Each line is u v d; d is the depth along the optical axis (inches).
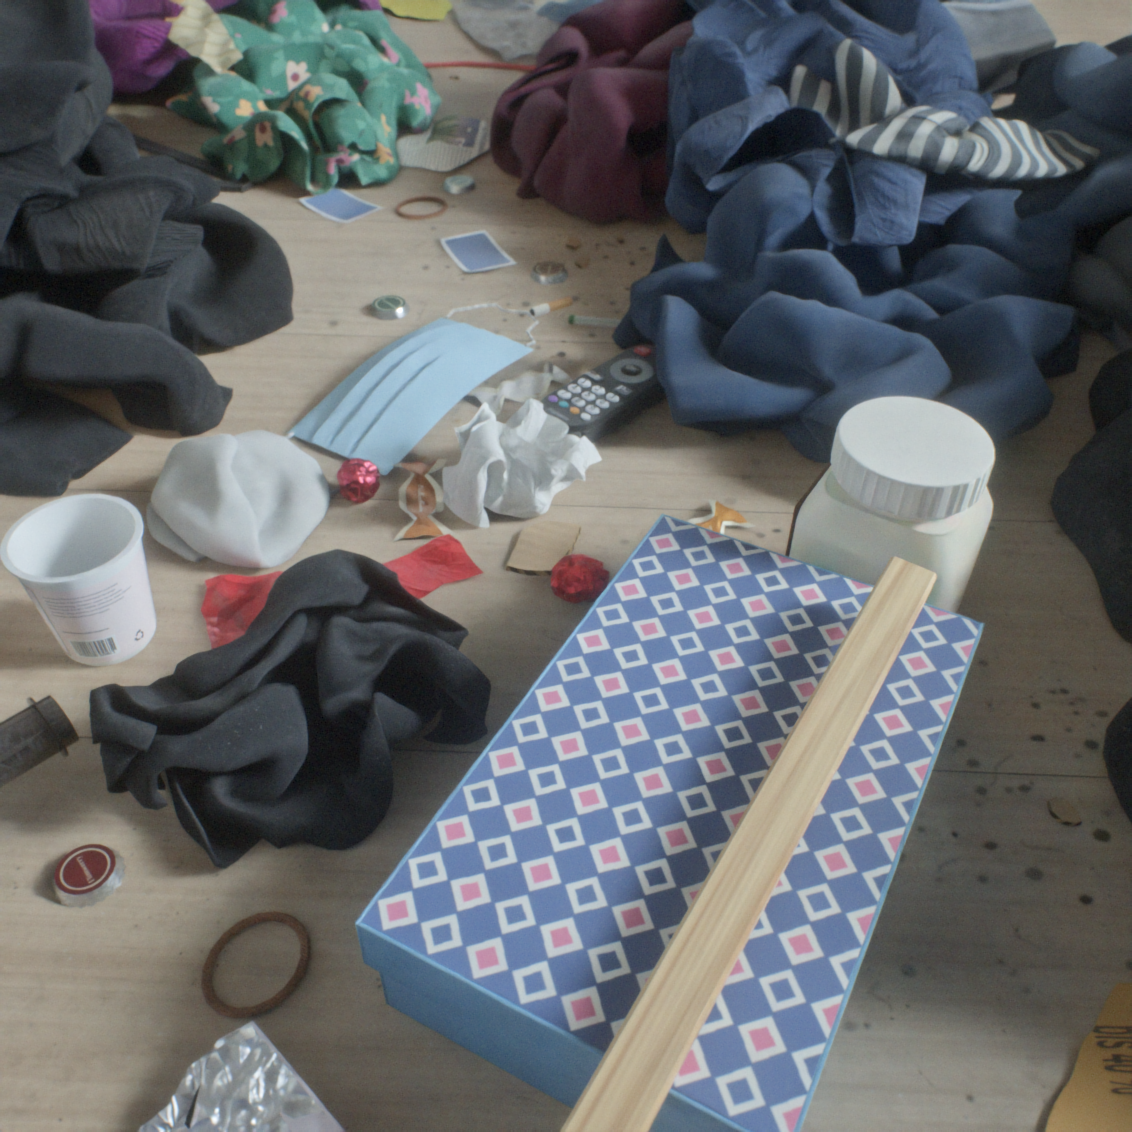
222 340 31.47
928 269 30.85
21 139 30.38
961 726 21.80
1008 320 27.30
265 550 25.04
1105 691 22.51
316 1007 17.46
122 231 29.49
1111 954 18.25
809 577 21.17
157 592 24.41
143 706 19.97
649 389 29.25
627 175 36.51
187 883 19.07
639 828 16.95
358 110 40.06
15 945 18.19
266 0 46.02
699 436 28.94
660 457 28.25
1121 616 23.07
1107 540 23.66
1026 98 39.80
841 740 17.10
